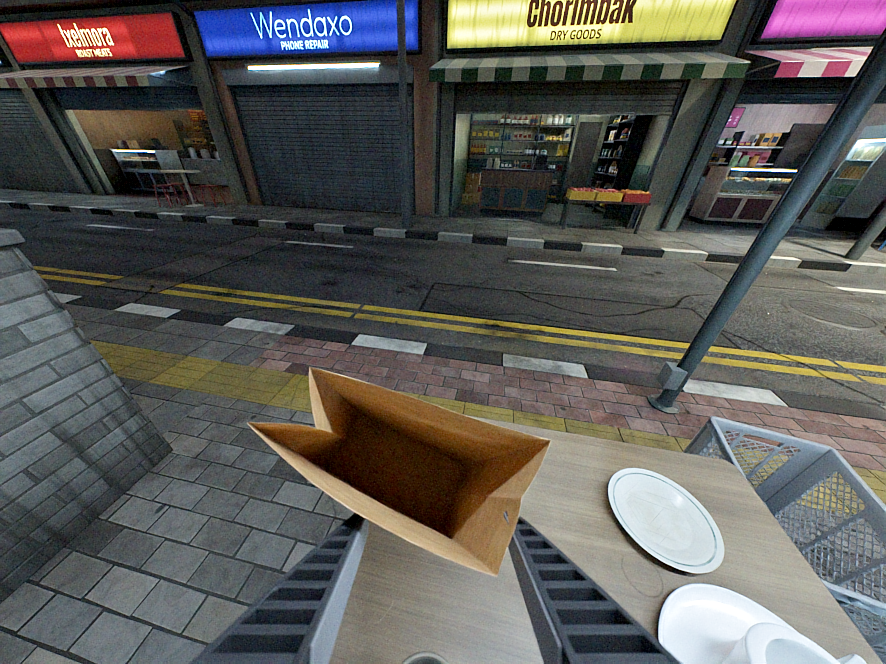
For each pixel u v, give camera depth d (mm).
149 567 1058
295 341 2322
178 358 2100
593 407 1784
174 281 3285
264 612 104
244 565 1069
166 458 1427
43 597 982
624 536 514
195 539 1136
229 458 1436
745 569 477
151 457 1366
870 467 1475
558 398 1844
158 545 1117
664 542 504
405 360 2147
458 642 398
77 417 1092
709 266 4194
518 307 2923
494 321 2671
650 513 545
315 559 132
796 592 453
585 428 1645
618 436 1605
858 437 1636
